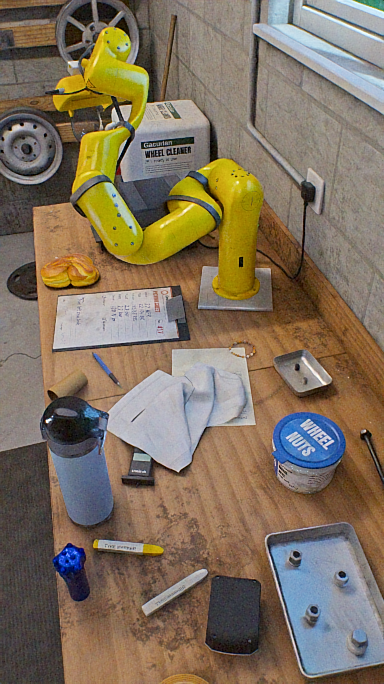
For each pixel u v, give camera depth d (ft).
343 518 3.122
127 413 3.742
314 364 4.035
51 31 9.297
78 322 4.503
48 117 10.113
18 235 11.607
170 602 2.774
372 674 2.500
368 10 3.720
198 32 6.841
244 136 5.848
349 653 2.563
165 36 8.691
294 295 4.769
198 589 2.824
